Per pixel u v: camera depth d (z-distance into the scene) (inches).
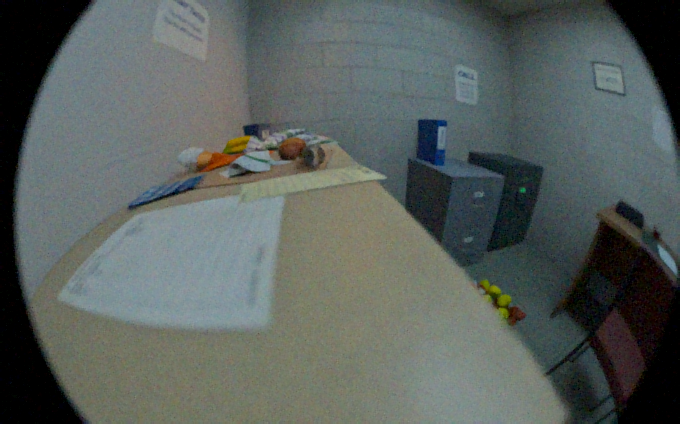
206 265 4.76
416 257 5.05
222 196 10.31
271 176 13.19
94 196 7.35
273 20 38.27
